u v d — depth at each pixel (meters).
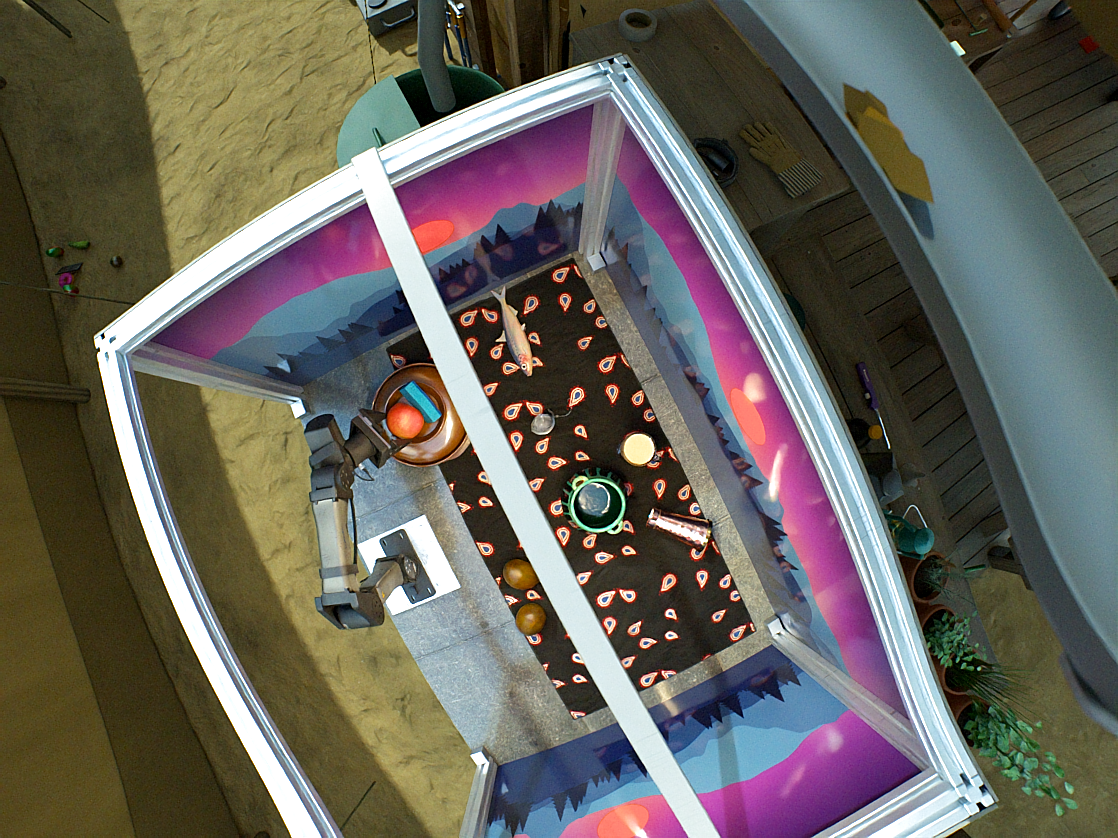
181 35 2.489
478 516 1.296
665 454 1.315
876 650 0.704
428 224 0.888
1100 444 0.208
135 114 2.414
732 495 1.197
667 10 1.421
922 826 0.521
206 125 2.391
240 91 2.415
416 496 1.303
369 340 1.280
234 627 2.051
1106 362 0.198
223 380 0.932
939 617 1.190
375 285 1.011
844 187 1.342
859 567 0.594
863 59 0.242
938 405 2.186
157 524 0.571
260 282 0.769
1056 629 0.194
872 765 0.648
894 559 0.568
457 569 1.280
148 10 2.522
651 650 1.251
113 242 2.302
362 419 1.060
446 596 1.271
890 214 0.201
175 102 2.417
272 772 0.535
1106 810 1.931
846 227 2.294
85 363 2.214
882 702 0.732
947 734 0.534
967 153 0.220
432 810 1.942
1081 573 0.216
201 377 0.862
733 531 1.292
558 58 1.625
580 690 1.238
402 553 1.265
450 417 1.219
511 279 1.364
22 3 2.516
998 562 2.014
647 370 1.343
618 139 0.817
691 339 0.995
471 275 1.209
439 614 1.265
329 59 2.426
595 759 1.076
